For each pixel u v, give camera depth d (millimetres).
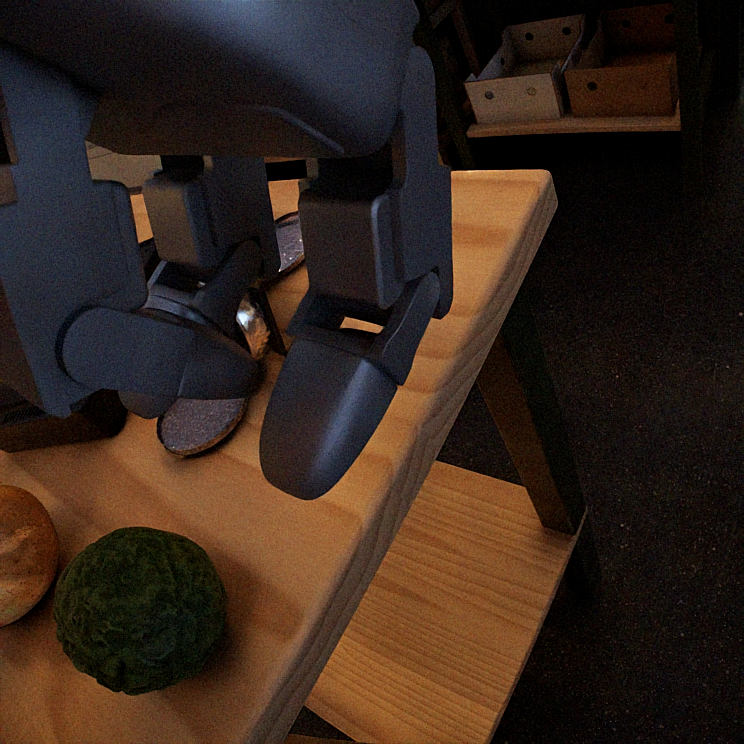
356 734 581
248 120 82
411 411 241
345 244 109
